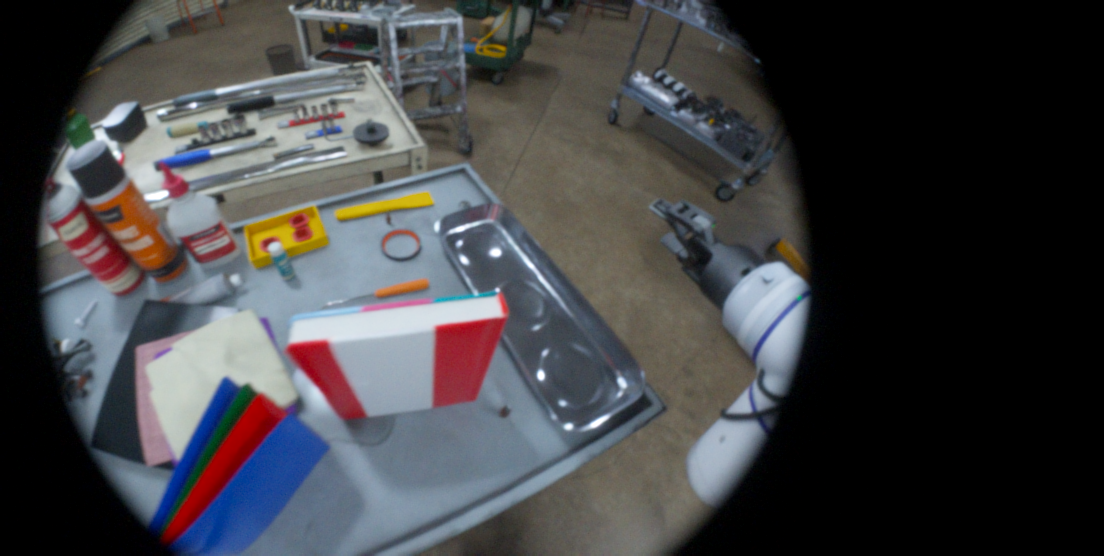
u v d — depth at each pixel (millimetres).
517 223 542
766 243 1744
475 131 2417
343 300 487
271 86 956
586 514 974
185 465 231
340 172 716
